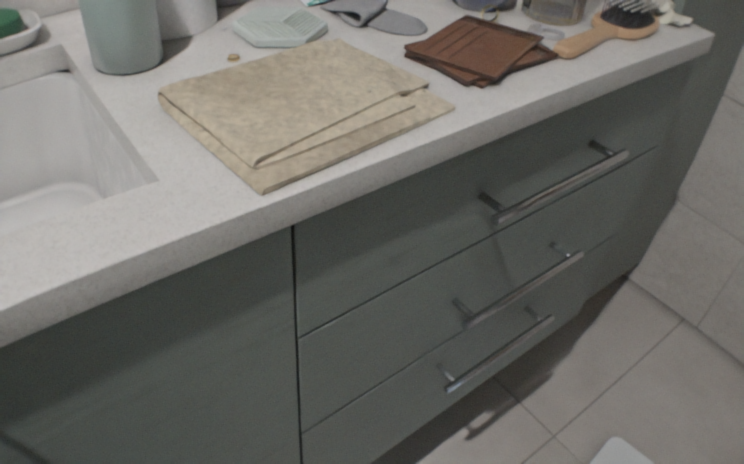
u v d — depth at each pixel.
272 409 0.585
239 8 0.670
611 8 0.663
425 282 0.635
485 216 0.631
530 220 0.714
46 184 0.643
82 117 0.593
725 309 1.344
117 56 0.507
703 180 1.282
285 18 0.622
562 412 1.233
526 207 0.581
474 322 0.683
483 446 1.163
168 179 0.403
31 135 0.605
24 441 0.388
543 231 0.763
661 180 1.203
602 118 0.671
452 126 0.483
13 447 0.384
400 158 0.452
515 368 1.317
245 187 0.401
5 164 0.601
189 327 0.431
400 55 0.590
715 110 1.183
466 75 0.543
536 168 0.639
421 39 0.626
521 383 1.286
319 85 0.501
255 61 0.516
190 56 0.561
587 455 1.155
